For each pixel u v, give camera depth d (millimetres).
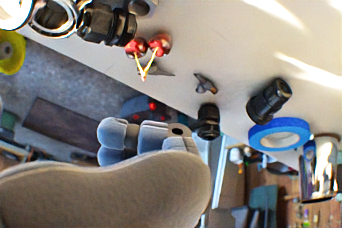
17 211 58
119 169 84
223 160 2539
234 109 410
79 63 2035
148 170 85
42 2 183
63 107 2776
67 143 3894
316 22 228
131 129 144
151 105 2279
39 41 295
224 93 372
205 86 339
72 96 2540
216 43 282
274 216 2267
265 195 2422
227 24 254
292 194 2383
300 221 2178
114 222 74
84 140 3668
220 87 359
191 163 94
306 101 365
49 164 72
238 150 2281
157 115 2464
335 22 221
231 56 299
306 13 221
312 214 2106
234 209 2331
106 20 201
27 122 3304
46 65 2078
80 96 2527
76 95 2515
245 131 480
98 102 2609
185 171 90
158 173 85
